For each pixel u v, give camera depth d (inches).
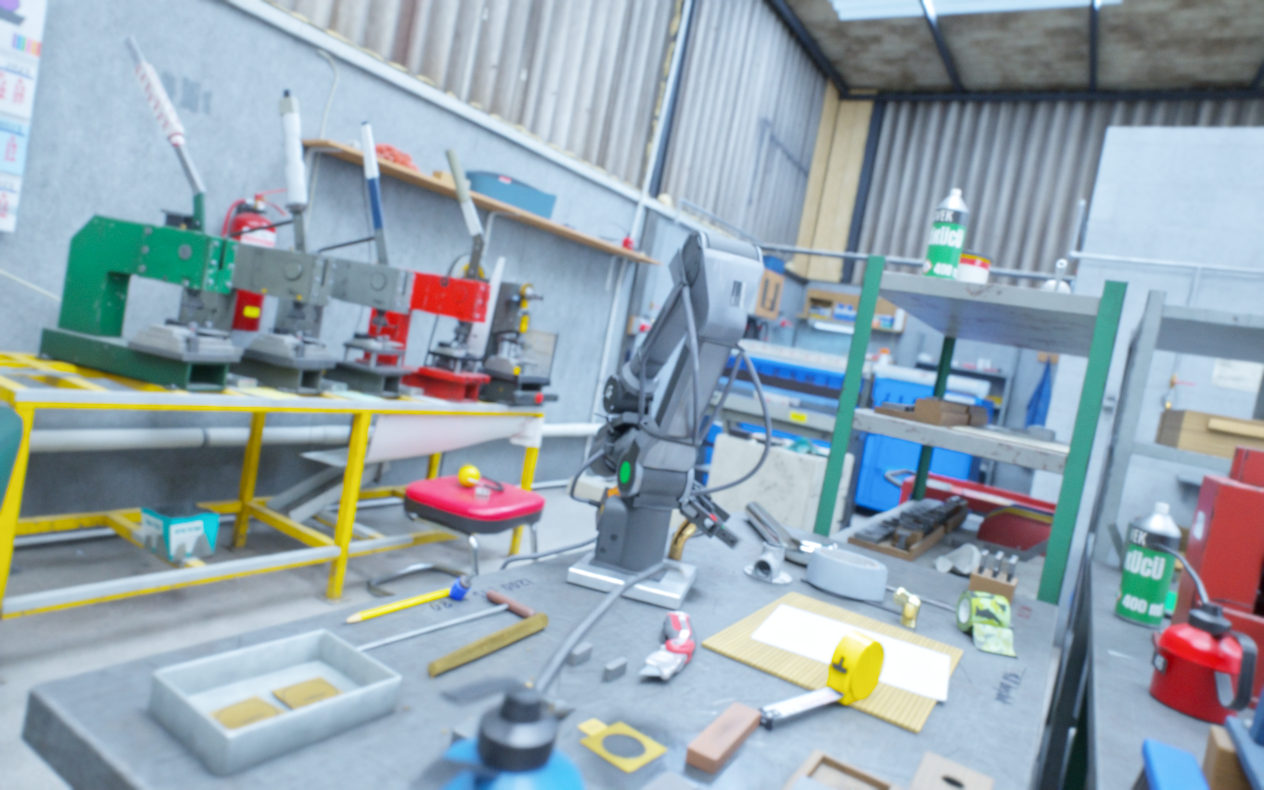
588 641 29.74
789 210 326.19
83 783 18.32
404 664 25.01
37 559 103.12
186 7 110.94
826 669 30.86
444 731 21.45
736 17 253.16
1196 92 274.11
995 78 305.27
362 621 27.63
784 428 192.88
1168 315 68.05
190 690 20.64
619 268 219.16
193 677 20.64
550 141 188.53
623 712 24.59
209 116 116.32
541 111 182.77
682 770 21.76
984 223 313.11
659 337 38.41
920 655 34.44
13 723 68.88
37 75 97.96
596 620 16.59
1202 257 140.99
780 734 25.05
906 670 32.28
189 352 87.61
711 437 242.96
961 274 63.45
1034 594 55.83
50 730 19.32
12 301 99.91
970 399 235.37
